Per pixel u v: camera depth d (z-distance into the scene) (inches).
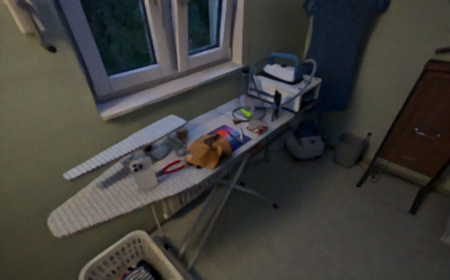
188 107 57.25
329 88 76.90
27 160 37.57
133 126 48.28
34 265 46.25
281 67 55.20
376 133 84.24
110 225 55.29
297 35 80.41
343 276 58.57
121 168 38.14
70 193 44.80
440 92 61.22
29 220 41.81
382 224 70.32
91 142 43.39
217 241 65.45
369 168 84.19
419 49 67.13
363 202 76.66
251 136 45.42
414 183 76.86
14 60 31.86
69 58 35.75
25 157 37.21
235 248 63.84
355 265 60.73
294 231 68.03
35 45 32.63
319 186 82.08
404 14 66.16
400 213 73.52
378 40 72.17
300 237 66.55
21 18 30.08
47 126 37.42
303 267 60.04
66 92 37.26
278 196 78.39
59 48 34.48
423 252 63.97
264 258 61.72
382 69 74.61
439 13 62.08
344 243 65.33
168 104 52.41
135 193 33.89
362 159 91.66
